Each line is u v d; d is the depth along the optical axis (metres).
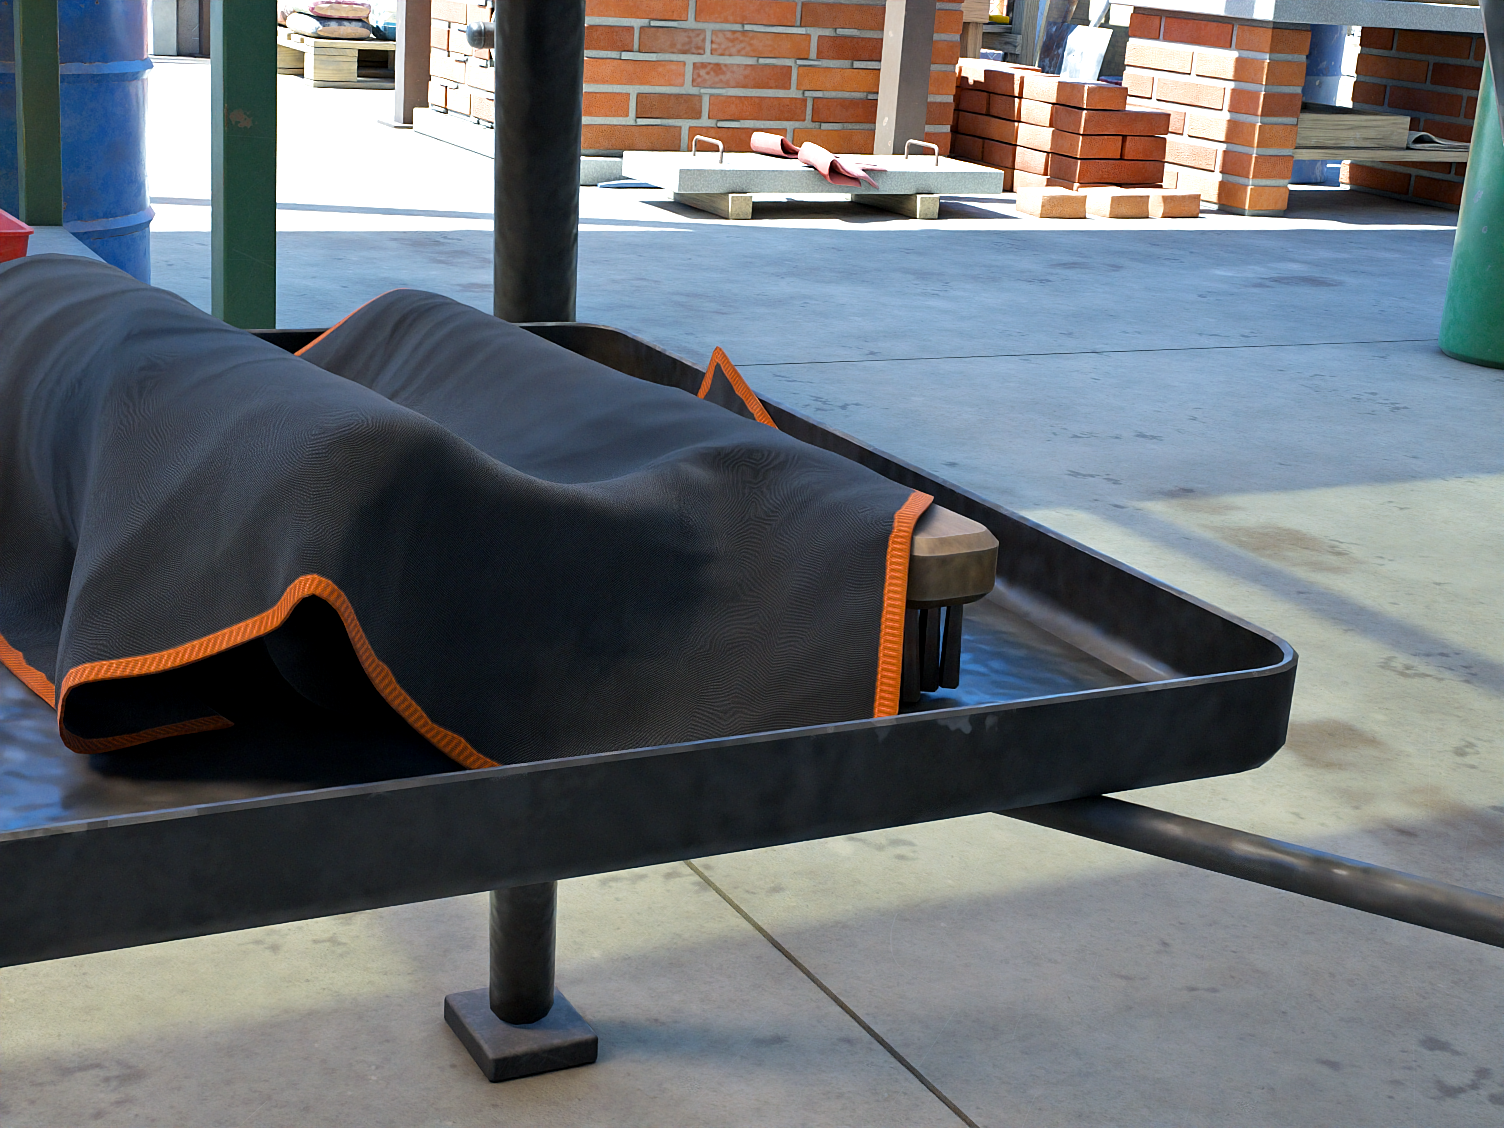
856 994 1.176
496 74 0.790
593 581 0.435
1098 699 0.418
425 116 5.310
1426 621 1.928
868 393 2.714
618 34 4.534
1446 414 2.843
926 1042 1.131
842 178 4.287
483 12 4.994
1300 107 4.860
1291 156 4.889
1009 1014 1.167
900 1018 1.154
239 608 0.391
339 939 1.196
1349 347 3.292
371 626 0.394
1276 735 0.446
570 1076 1.073
